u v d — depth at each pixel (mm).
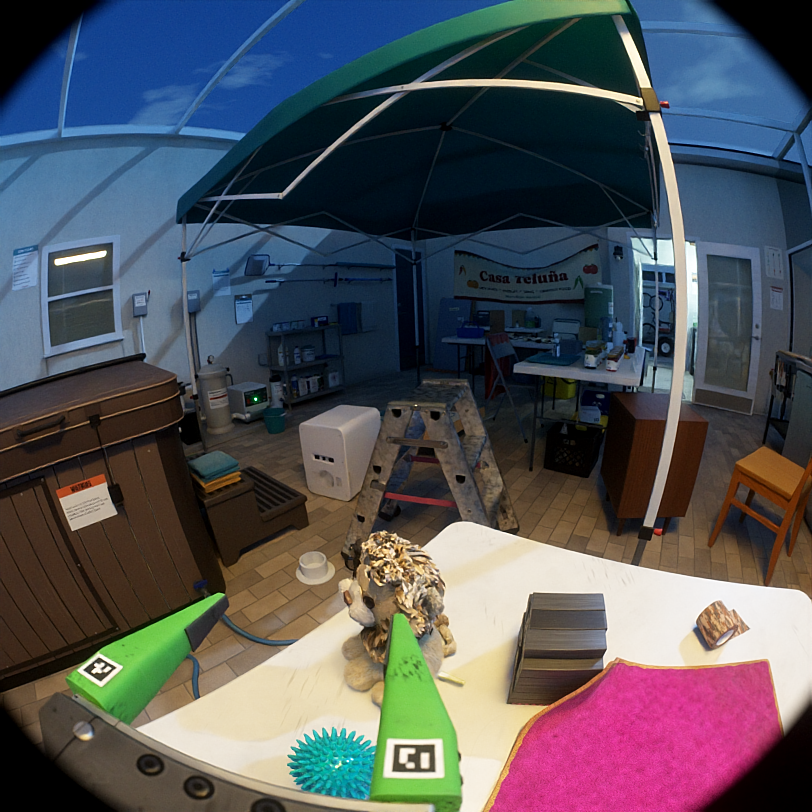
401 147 2514
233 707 239
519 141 2245
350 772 151
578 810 110
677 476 1302
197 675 814
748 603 260
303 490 2230
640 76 455
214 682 815
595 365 1869
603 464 1850
